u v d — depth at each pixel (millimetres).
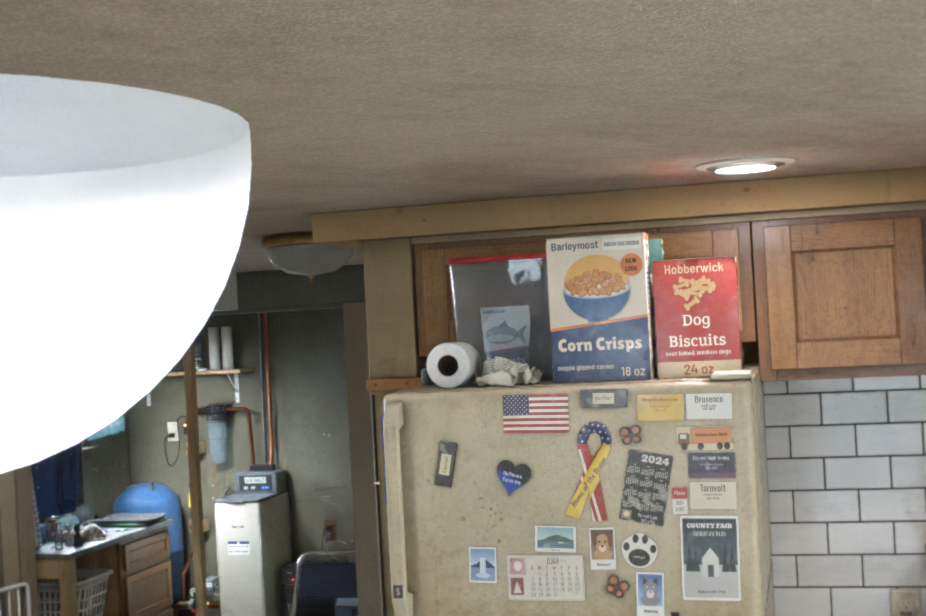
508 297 3006
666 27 1280
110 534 6636
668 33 1308
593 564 2444
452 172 2398
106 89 1412
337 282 5564
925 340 2766
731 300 2518
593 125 1905
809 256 2834
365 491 5526
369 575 5522
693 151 2269
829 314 2823
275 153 2027
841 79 1622
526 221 2944
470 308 3029
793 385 3146
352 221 3051
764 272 2872
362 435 5529
